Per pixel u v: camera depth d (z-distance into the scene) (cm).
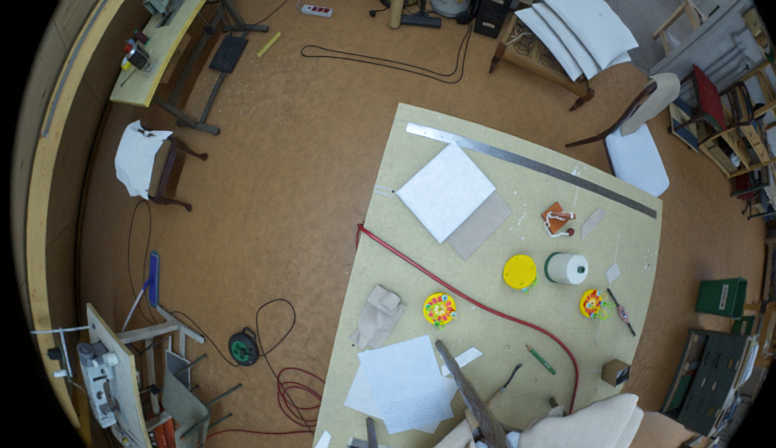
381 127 171.1
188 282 156.1
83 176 156.6
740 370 58.2
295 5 186.6
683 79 145.6
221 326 152.7
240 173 166.9
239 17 166.2
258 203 164.3
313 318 155.3
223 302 155.1
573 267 67.3
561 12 109.4
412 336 77.9
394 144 85.5
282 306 155.9
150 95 95.1
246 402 144.9
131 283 153.1
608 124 174.2
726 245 160.6
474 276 80.4
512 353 77.0
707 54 105.3
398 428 72.8
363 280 80.1
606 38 104.0
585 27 105.4
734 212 166.1
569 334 77.5
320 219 163.3
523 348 77.2
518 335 77.8
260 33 182.9
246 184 165.9
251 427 141.6
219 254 159.5
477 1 159.1
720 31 74.5
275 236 161.7
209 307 154.2
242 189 165.5
